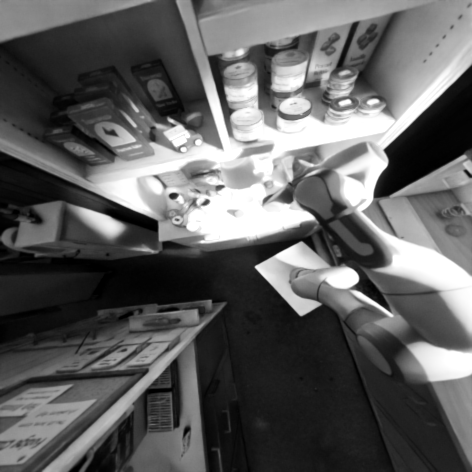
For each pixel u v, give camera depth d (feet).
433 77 1.107
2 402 1.552
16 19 0.658
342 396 4.235
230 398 3.812
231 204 3.053
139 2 0.655
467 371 0.727
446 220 2.571
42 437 1.112
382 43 1.374
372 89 1.555
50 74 1.462
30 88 1.376
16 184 2.899
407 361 0.751
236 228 2.893
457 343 0.633
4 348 3.207
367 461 3.829
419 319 0.714
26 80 1.362
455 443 1.893
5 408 1.452
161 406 2.319
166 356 2.086
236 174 1.920
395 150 3.301
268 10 0.717
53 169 1.465
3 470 0.935
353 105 1.327
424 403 2.214
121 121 1.252
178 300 5.490
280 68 1.258
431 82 1.123
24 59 1.350
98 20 1.199
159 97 1.606
